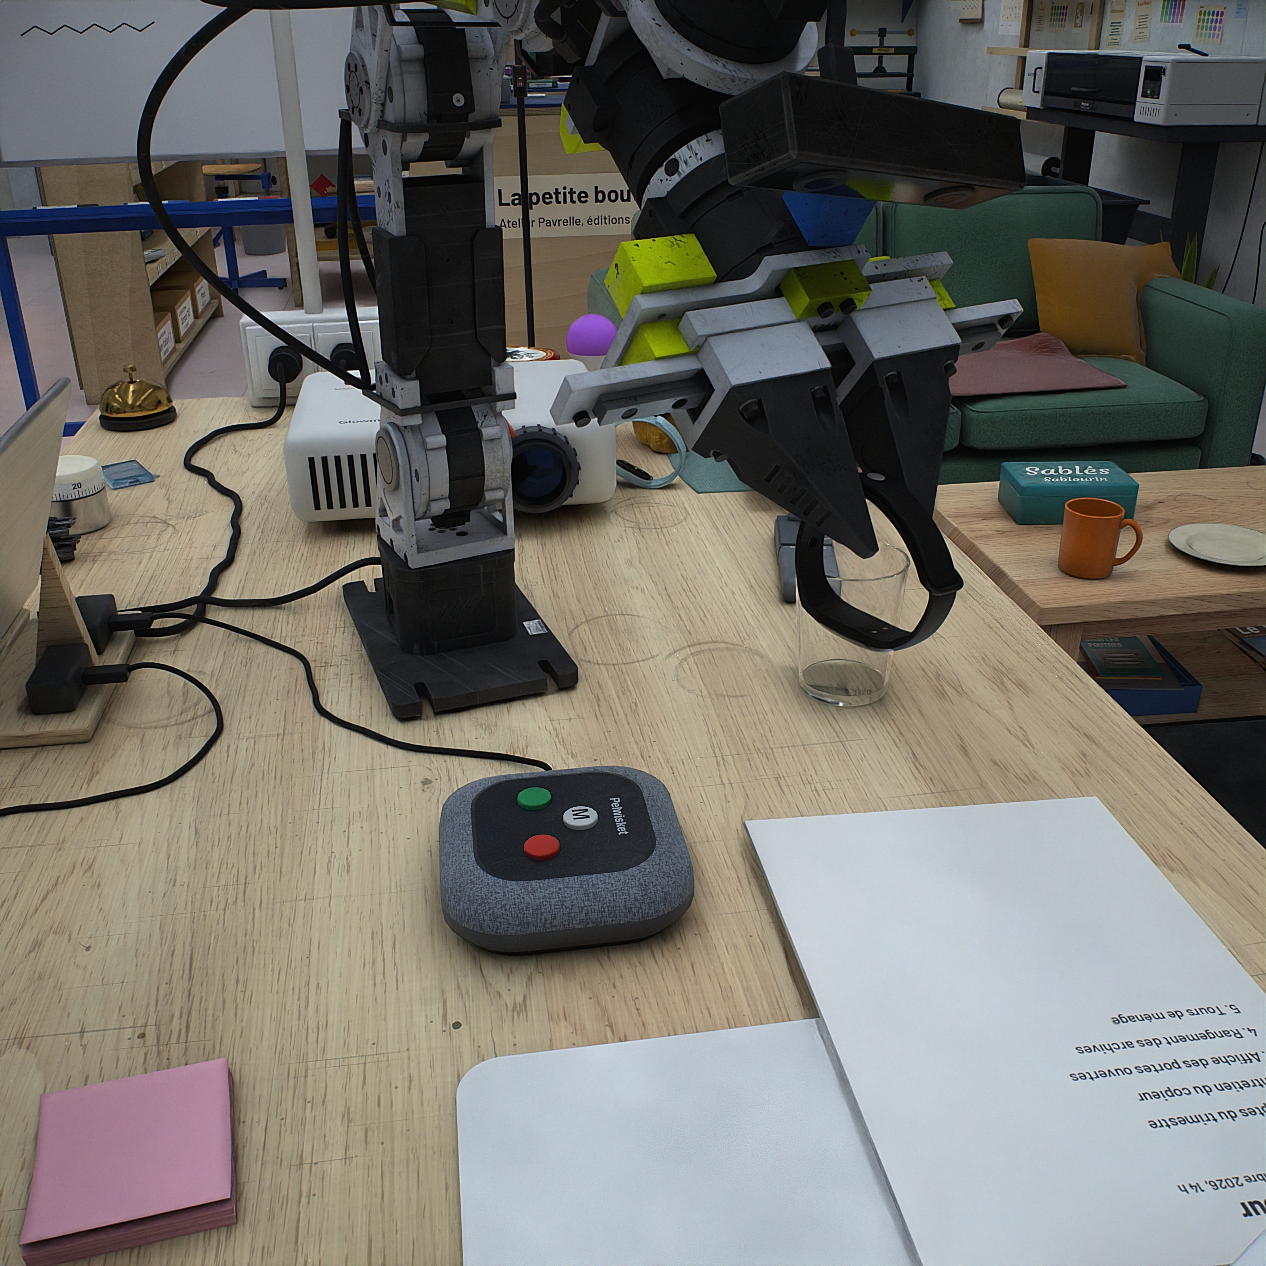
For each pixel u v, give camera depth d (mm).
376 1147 503
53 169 3894
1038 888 637
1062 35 6225
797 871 646
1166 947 597
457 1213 474
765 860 654
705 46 427
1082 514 1739
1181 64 4510
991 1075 521
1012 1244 446
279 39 1325
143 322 4142
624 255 418
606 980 590
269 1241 463
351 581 1016
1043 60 5426
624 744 783
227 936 621
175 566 1049
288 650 899
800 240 440
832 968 579
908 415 444
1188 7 5166
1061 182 5530
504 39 692
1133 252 2939
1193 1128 496
